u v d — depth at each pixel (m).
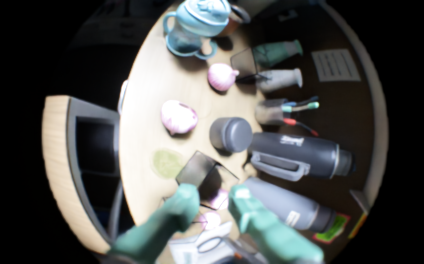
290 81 0.236
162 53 0.154
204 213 0.252
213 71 0.190
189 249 0.172
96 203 0.496
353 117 0.117
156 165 0.176
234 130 0.183
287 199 0.203
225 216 0.306
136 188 0.153
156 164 0.176
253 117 0.321
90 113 0.163
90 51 0.305
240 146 0.195
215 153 0.251
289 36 0.255
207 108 0.227
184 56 0.180
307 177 0.235
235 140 0.186
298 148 0.188
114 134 0.605
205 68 0.211
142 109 0.154
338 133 0.165
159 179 0.180
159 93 0.167
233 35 0.246
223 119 0.213
